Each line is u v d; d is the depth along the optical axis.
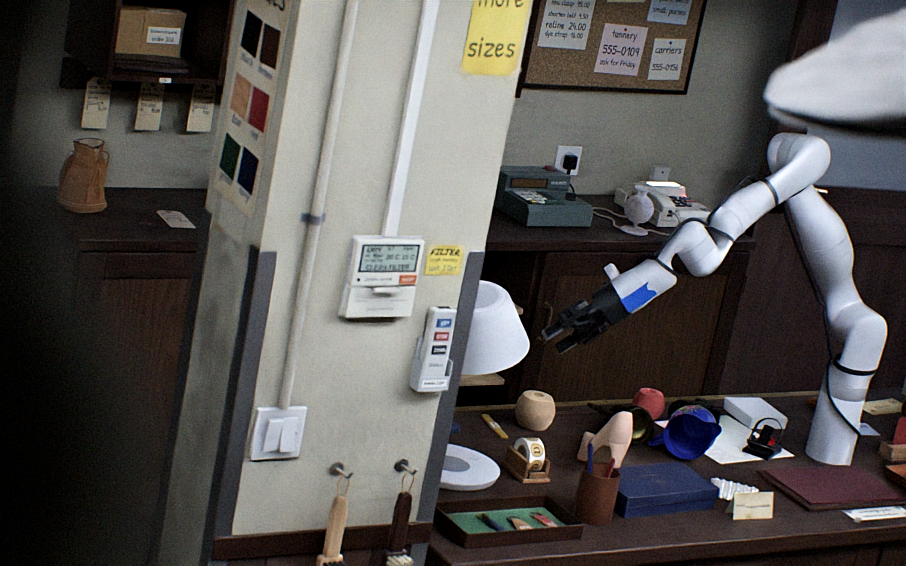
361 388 3.588
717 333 6.353
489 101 3.518
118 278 5.313
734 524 4.257
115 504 0.268
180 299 5.428
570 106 6.314
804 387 6.805
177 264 5.381
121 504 0.269
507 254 6.069
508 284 6.066
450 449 4.309
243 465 3.524
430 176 3.511
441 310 3.587
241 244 3.453
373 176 3.457
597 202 6.387
